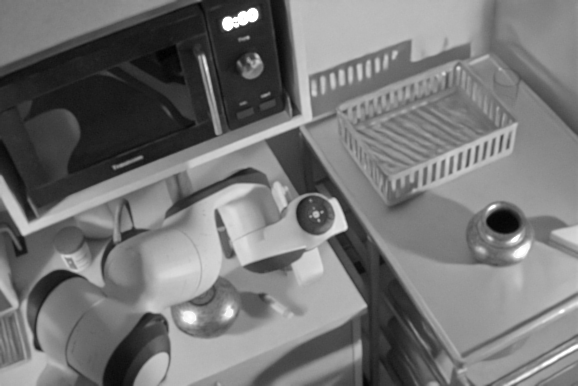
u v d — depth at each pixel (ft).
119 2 3.425
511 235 4.846
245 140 4.505
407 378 6.739
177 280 3.218
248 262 4.065
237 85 4.241
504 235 4.853
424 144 5.952
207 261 3.402
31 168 4.010
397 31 6.348
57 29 3.378
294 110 4.594
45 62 3.670
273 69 4.271
